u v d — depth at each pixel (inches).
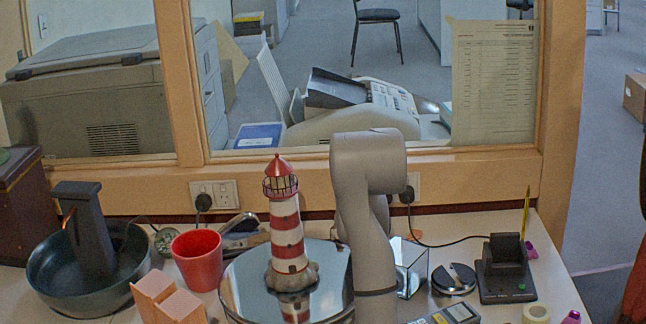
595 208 105.56
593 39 242.36
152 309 35.61
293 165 49.63
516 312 36.61
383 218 28.88
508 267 39.30
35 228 45.62
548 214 49.99
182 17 45.08
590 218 102.37
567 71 44.19
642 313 35.88
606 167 121.66
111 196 50.89
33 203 45.68
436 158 48.90
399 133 21.46
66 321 37.86
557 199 49.30
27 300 39.95
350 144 21.15
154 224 51.53
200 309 34.51
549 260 41.71
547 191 48.98
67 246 44.72
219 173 49.40
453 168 48.40
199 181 49.55
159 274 37.64
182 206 50.97
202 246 43.53
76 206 39.58
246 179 49.53
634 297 37.11
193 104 48.10
